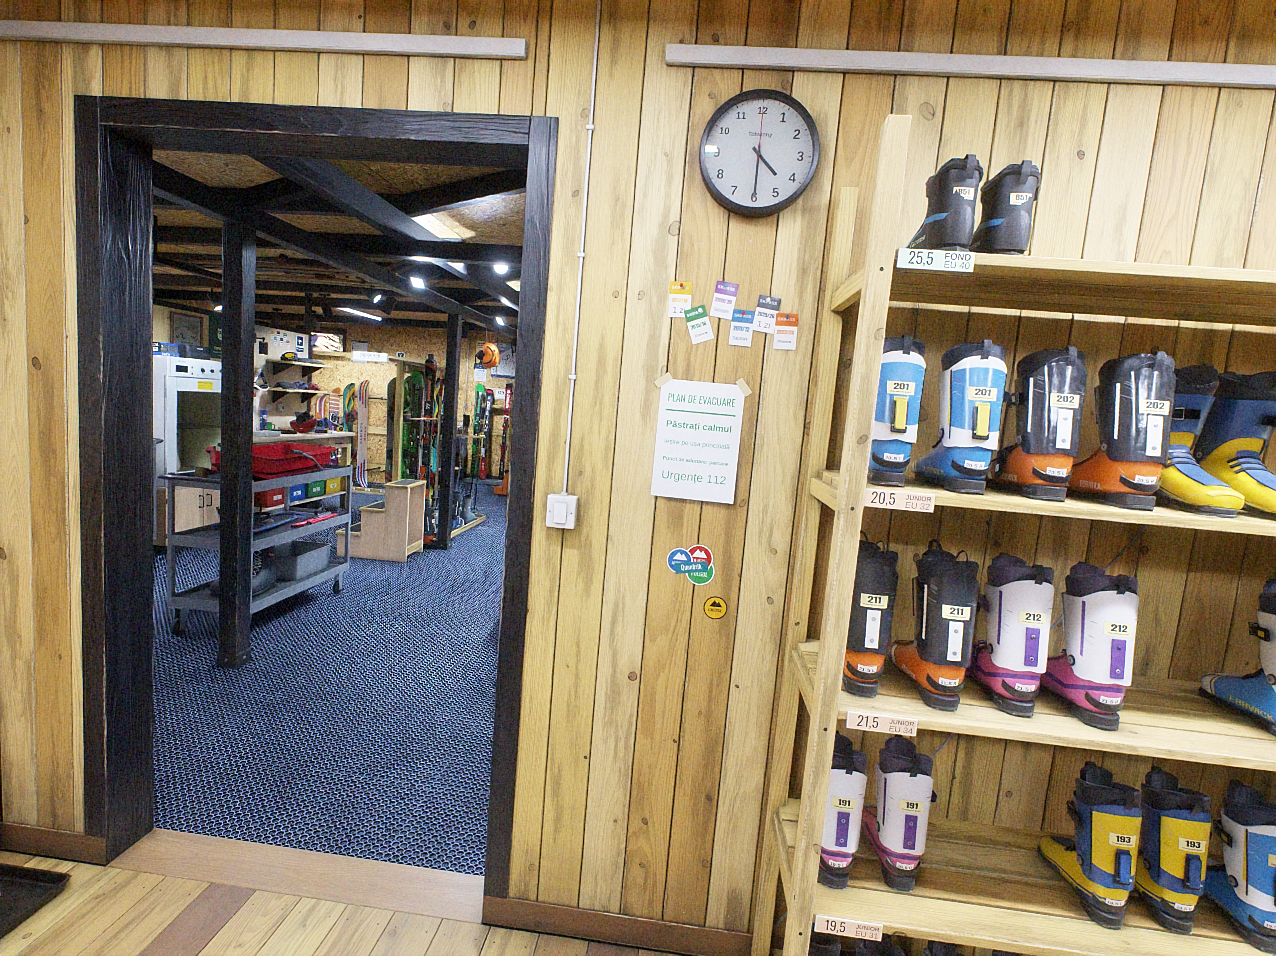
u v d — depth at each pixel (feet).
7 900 5.538
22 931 5.265
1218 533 4.843
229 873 6.054
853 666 4.102
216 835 6.551
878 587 4.054
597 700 5.439
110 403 5.634
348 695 9.730
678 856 5.519
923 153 4.757
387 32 5.025
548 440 5.244
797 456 5.075
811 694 4.214
